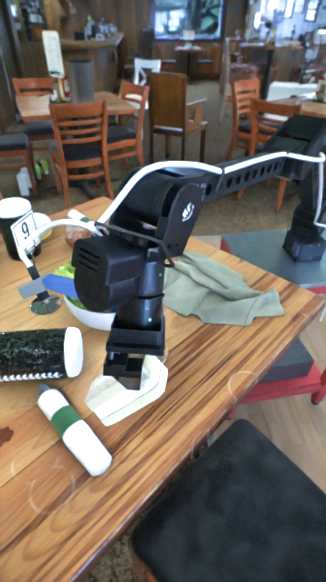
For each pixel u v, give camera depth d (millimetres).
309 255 1031
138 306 392
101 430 556
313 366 1415
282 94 3652
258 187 3351
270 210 2938
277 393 1327
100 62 4941
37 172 3441
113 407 441
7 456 522
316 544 664
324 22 5383
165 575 633
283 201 3089
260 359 675
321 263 1040
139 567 718
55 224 402
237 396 609
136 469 508
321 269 1015
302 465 1241
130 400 435
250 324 754
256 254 1079
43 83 3444
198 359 675
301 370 1340
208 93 7862
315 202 897
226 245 1148
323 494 742
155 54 9630
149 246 347
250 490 739
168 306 797
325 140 634
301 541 668
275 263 1039
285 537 673
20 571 412
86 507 467
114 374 383
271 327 747
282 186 2780
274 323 757
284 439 1319
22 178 3062
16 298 821
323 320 1852
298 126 650
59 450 529
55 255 973
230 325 751
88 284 347
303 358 1320
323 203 912
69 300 707
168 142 3913
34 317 768
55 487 487
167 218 332
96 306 347
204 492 736
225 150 4326
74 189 3286
